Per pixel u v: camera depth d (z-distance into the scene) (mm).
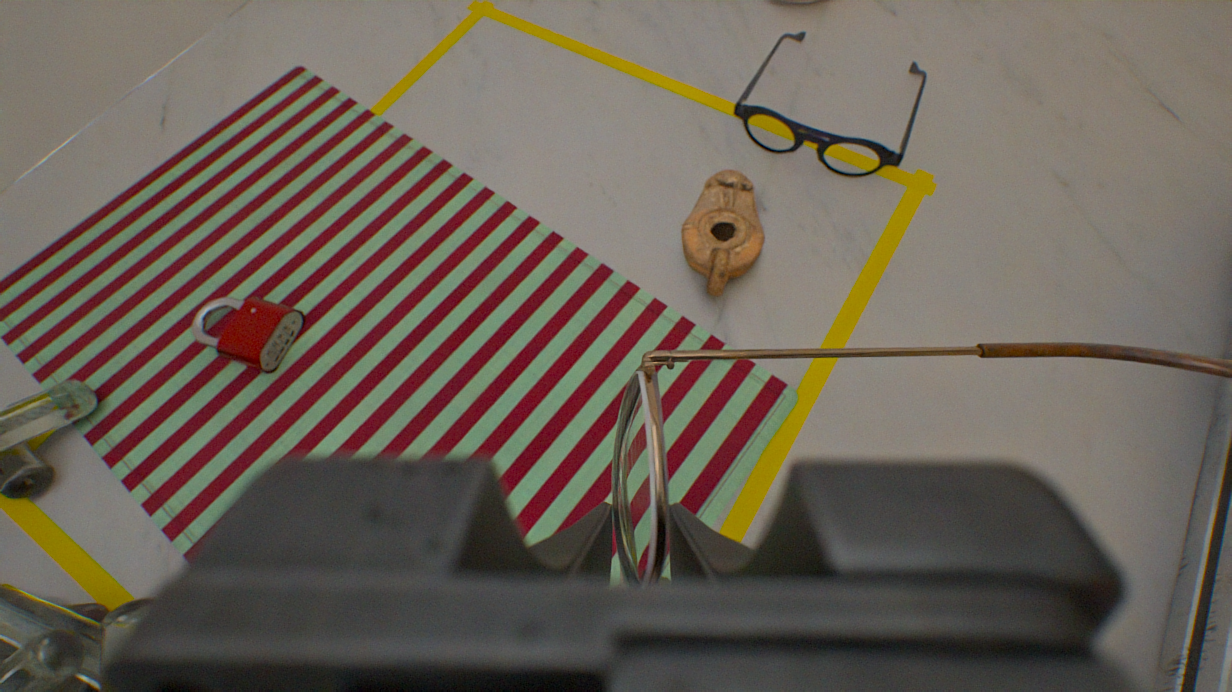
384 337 411
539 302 418
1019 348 132
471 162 484
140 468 378
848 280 417
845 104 491
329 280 435
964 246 425
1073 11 526
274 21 577
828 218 441
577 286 422
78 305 436
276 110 516
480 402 387
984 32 520
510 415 382
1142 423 363
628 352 397
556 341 403
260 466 375
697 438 369
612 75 520
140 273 446
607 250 439
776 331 403
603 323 408
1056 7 529
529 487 361
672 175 467
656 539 110
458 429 379
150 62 544
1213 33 505
